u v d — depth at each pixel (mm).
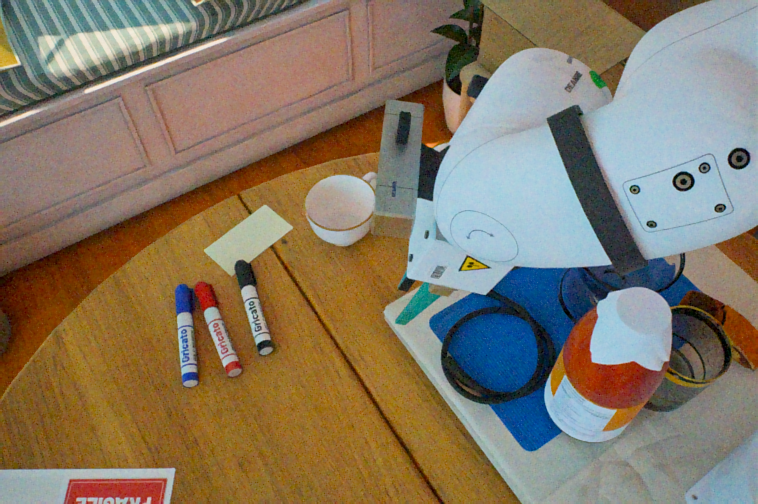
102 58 1436
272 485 634
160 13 1514
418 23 1912
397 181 387
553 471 621
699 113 246
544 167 281
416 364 710
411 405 682
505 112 327
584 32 1053
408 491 631
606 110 271
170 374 702
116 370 704
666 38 282
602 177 263
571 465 624
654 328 496
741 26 261
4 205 1556
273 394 689
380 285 768
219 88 1675
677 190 253
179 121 1677
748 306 727
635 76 279
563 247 304
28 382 696
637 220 271
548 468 623
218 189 1853
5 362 1539
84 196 1663
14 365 1534
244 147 1848
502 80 340
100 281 1672
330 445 658
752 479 542
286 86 1798
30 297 1644
